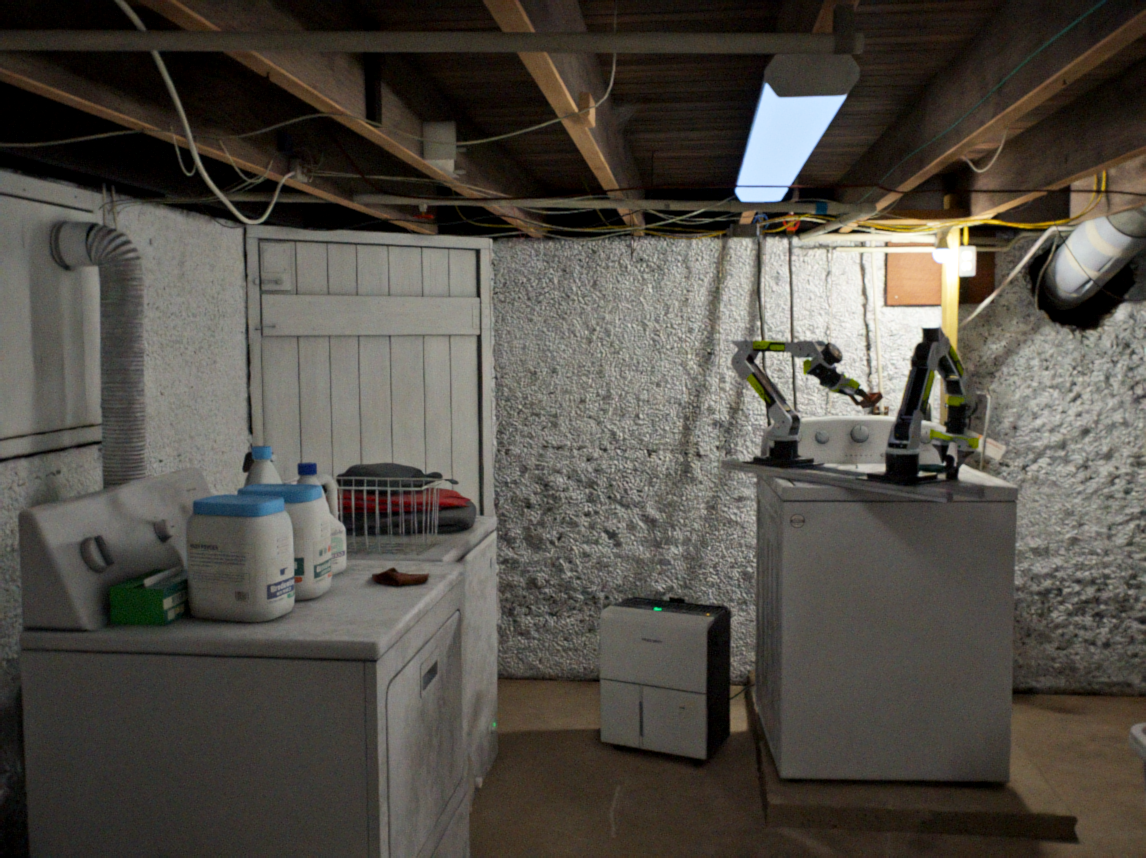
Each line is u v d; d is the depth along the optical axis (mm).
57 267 2725
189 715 1983
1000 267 4300
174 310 3378
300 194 3301
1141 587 4337
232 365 3799
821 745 3337
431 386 4396
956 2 1979
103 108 1908
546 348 4520
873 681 3313
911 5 1996
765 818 3288
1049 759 3741
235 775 1981
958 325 4332
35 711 2022
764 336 4327
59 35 1320
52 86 1753
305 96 1813
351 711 1943
